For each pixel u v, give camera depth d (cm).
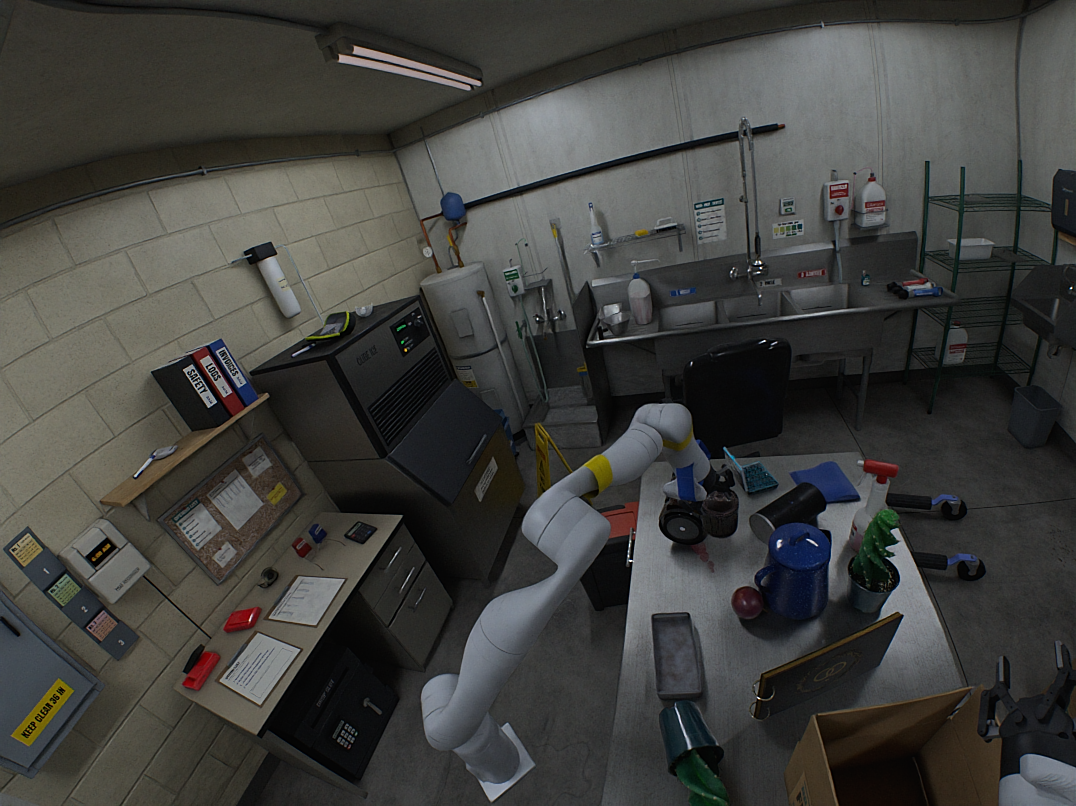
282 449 197.7
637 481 277.6
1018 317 218.8
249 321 184.8
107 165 123.7
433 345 229.8
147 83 91.1
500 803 142.0
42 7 44.9
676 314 294.8
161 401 146.7
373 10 109.0
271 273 187.8
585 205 282.2
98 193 120.7
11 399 98.4
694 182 255.3
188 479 154.5
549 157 270.3
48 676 90.7
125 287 134.4
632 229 282.9
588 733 156.8
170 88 101.5
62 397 114.0
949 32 156.7
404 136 285.4
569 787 141.6
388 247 283.6
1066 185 137.4
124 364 134.2
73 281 116.8
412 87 200.3
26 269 101.1
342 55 119.7
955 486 196.5
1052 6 124.9
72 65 61.7
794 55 199.0
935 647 73.7
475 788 148.5
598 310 317.3
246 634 150.9
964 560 150.8
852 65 191.4
